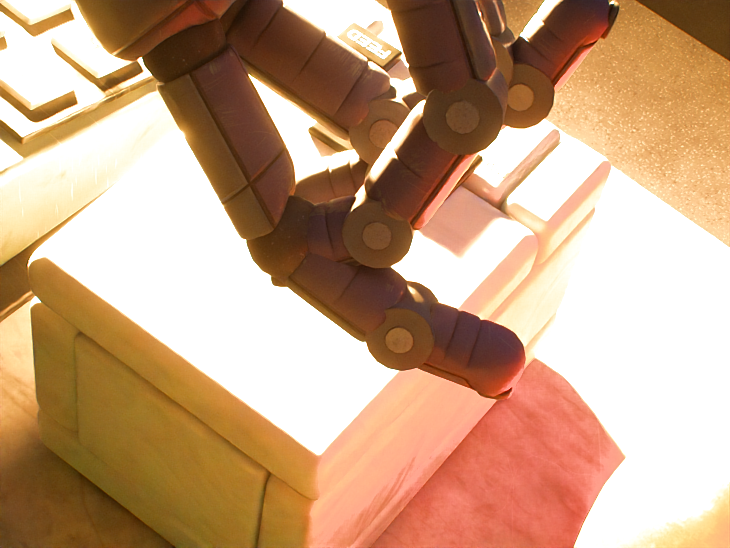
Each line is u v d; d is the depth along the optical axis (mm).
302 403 538
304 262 435
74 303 558
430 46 405
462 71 407
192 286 562
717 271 763
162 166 594
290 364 547
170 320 552
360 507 588
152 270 564
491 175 613
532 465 685
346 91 460
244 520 577
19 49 712
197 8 410
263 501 568
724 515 464
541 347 709
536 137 628
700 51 2125
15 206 684
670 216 781
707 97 2074
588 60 2090
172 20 409
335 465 529
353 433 534
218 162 426
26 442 663
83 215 577
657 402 712
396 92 467
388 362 443
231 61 423
